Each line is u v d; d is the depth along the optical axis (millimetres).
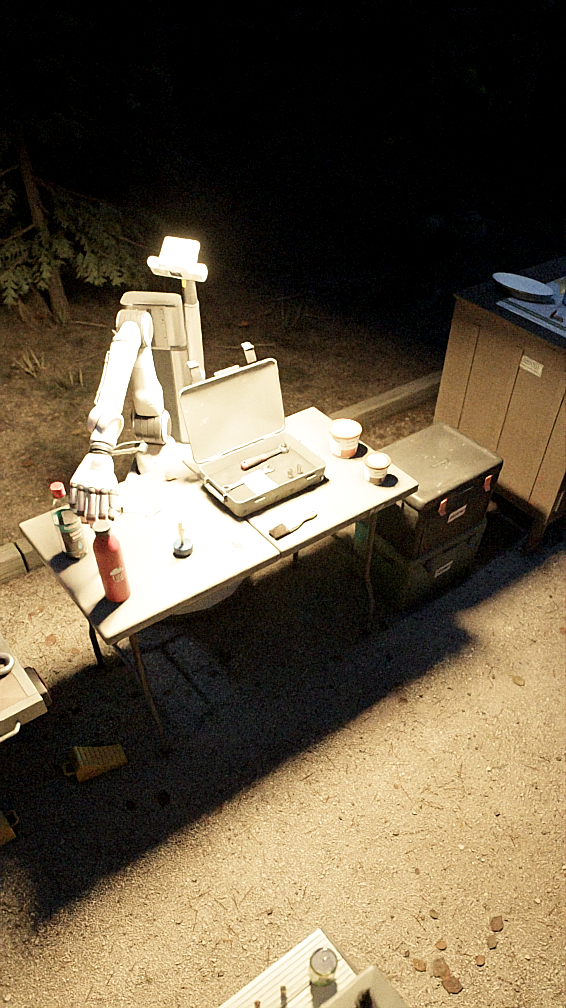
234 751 2538
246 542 2141
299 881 2236
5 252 3970
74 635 2864
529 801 2447
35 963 2047
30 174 3836
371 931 2142
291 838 2330
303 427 2556
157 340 2377
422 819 2390
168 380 2484
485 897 2222
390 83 5201
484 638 2931
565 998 2034
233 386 2234
